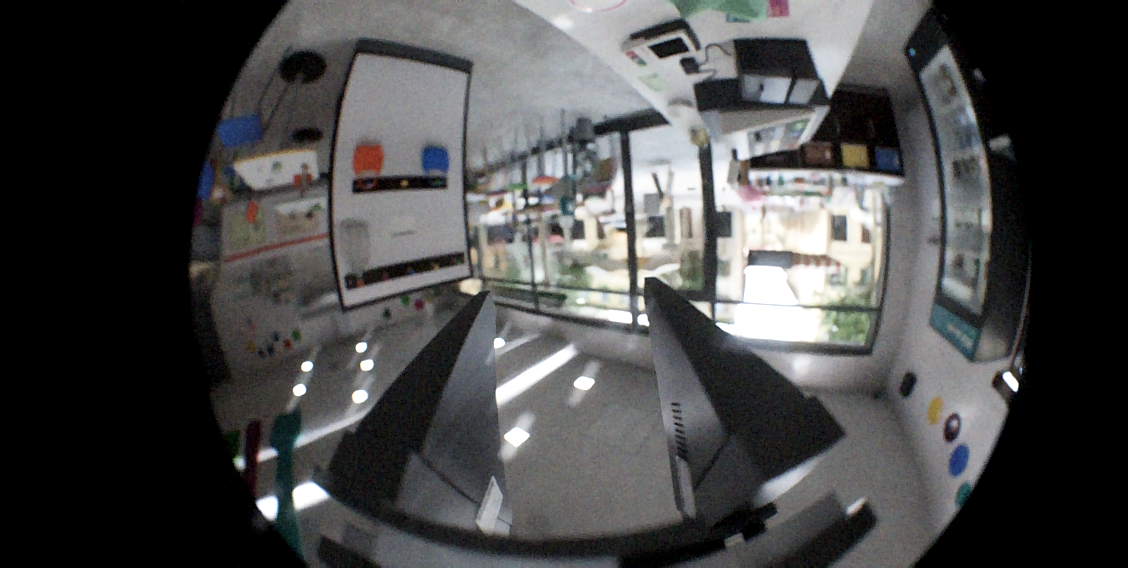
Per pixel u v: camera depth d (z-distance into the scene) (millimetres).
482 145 3158
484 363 84
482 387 78
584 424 2314
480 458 61
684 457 66
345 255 804
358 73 641
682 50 401
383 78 795
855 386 1869
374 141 882
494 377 91
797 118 488
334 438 1179
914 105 823
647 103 2410
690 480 60
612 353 3552
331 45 411
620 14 326
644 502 1373
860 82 1088
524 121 2625
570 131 3051
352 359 2926
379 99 826
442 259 1359
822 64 351
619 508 1336
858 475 934
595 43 423
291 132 791
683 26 329
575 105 2381
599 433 2175
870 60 756
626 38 407
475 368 76
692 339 72
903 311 1488
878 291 1851
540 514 1258
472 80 1531
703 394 55
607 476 1654
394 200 1063
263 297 1670
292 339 2366
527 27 1064
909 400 1085
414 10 581
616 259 6392
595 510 1323
